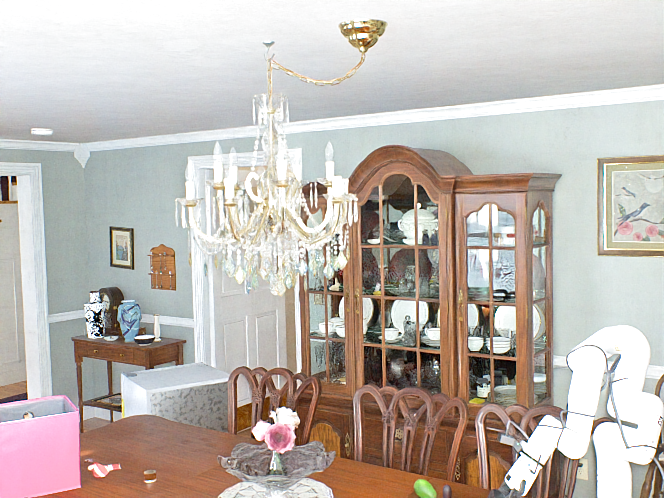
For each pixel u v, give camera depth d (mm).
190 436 3220
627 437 2112
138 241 5830
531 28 2267
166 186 5608
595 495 3903
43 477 2603
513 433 2769
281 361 6128
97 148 6021
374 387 3142
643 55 2762
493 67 2941
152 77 2979
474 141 4162
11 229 7506
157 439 3190
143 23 2085
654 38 2460
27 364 5941
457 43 2462
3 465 2539
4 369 7468
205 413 3875
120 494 2595
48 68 2730
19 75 2860
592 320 3853
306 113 4347
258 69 2857
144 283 5822
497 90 3588
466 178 3691
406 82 3270
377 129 4518
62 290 6010
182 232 5542
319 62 2742
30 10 1917
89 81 3038
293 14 2025
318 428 4324
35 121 4416
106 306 5892
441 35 2334
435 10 2020
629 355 2183
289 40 2353
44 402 2855
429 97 3780
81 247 6153
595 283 3831
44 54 2476
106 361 6155
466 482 3808
